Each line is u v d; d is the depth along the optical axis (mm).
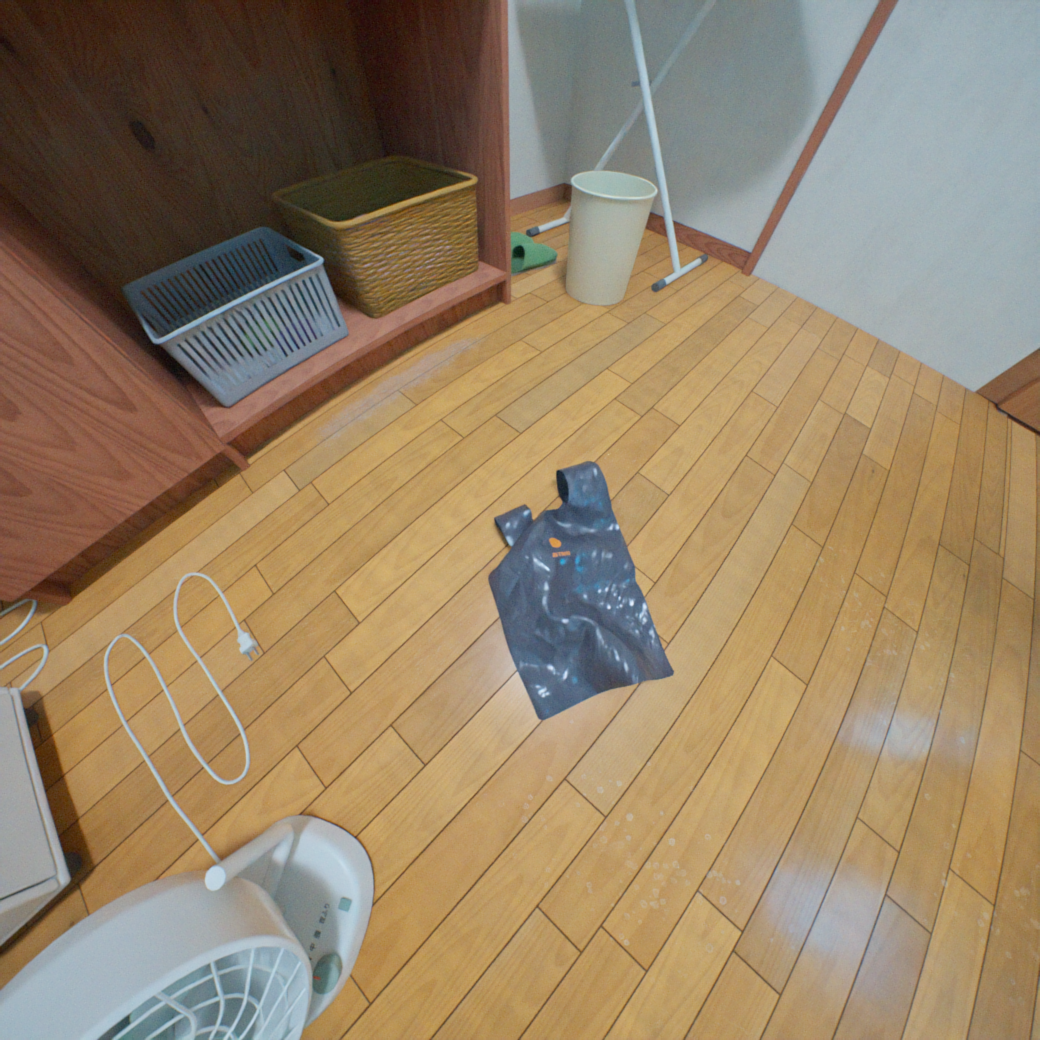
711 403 732
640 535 579
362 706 450
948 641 497
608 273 807
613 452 657
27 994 143
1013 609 523
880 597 533
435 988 312
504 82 489
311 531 569
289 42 527
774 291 1002
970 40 493
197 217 604
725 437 687
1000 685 462
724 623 513
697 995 310
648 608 517
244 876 319
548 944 334
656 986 315
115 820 364
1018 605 527
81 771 386
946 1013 293
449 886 358
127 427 417
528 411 699
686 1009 305
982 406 793
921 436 722
